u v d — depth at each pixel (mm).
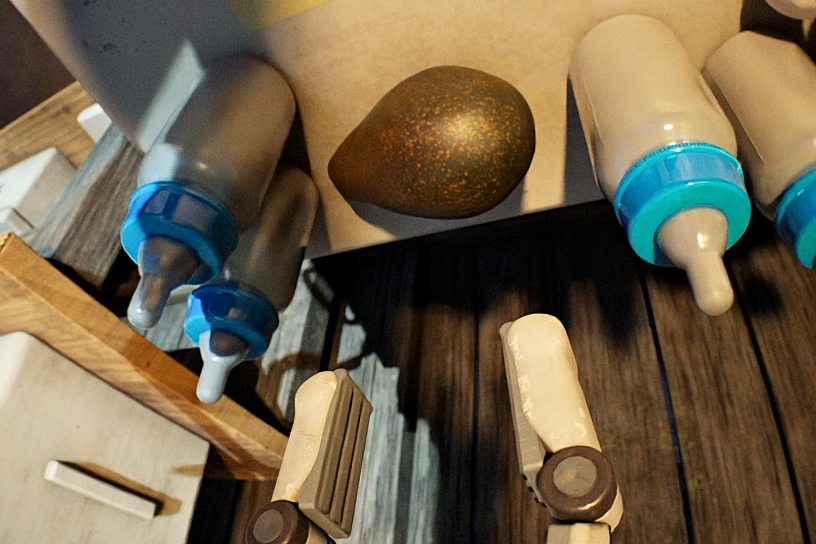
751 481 583
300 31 221
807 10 160
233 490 871
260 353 240
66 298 416
